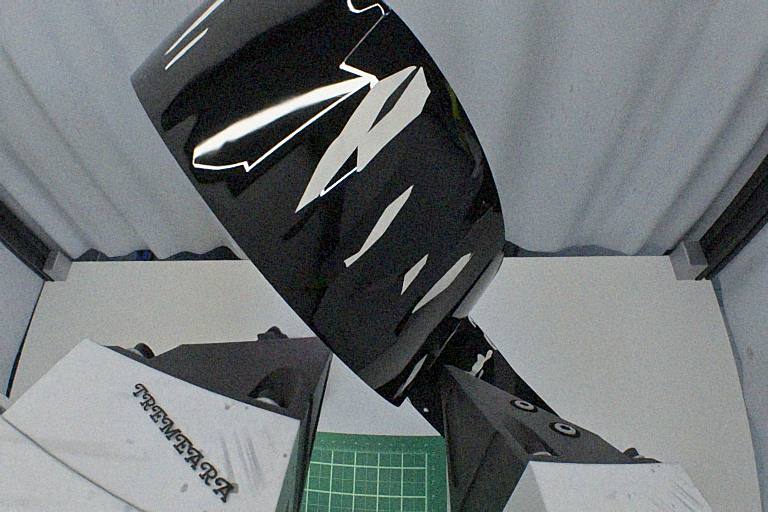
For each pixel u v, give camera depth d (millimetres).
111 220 419
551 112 286
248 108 55
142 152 318
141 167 331
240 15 60
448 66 253
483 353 169
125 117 282
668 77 230
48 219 409
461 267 79
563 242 416
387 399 81
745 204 295
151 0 197
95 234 431
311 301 60
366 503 311
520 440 69
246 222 55
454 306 85
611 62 227
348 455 334
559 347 373
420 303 74
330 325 62
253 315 418
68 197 362
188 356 60
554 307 396
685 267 375
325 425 353
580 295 400
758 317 300
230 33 59
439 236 71
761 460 805
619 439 316
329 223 59
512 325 390
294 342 94
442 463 325
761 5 151
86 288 455
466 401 86
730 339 1055
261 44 58
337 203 59
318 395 76
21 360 395
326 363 86
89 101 258
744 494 252
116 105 269
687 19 187
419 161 65
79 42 210
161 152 329
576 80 252
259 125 55
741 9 163
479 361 169
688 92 237
